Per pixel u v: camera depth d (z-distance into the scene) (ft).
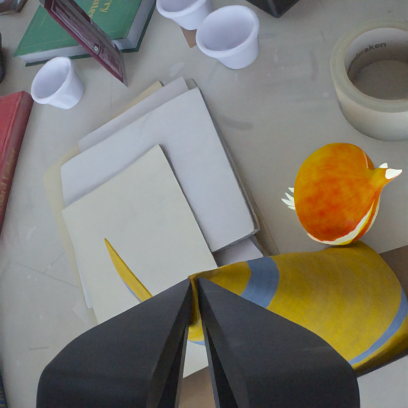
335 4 1.386
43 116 1.768
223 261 1.200
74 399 0.216
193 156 1.316
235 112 1.396
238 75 1.439
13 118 1.721
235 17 1.398
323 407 0.219
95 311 1.267
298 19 1.423
